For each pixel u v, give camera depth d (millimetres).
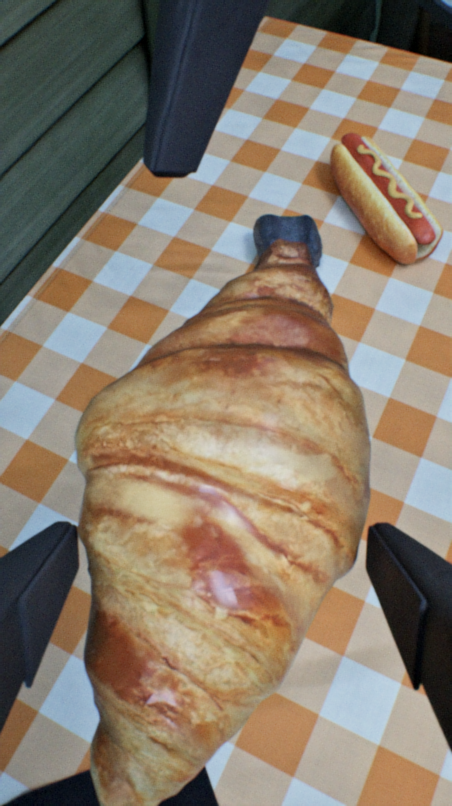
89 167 833
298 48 757
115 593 120
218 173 646
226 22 111
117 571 119
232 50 116
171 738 108
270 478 117
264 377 123
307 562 123
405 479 473
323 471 120
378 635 417
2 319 808
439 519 456
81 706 400
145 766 109
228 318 143
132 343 541
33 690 406
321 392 125
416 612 101
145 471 124
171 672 112
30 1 618
